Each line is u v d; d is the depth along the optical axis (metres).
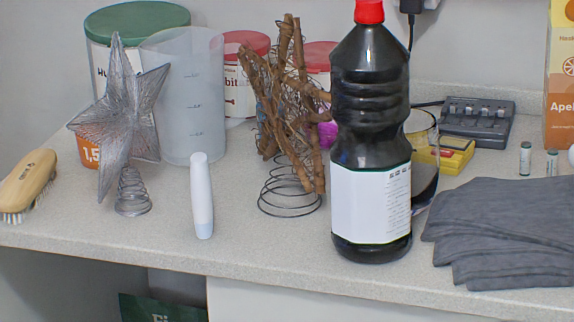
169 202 1.718
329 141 1.810
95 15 1.955
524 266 1.495
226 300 1.626
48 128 2.243
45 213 1.704
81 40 2.139
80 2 2.106
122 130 1.632
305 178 1.632
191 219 1.673
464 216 1.591
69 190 1.761
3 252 1.790
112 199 1.732
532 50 1.890
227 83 1.914
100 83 1.920
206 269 1.591
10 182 1.702
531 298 1.473
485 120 1.871
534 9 1.861
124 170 1.809
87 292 2.063
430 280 1.516
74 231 1.657
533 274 1.493
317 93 1.566
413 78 1.964
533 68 1.902
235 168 1.801
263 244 1.608
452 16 1.907
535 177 1.741
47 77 2.195
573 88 1.765
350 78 1.444
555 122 1.792
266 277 1.566
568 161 1.743
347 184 1.506
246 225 1.653
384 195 1.502
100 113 1.619
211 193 1.607
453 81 1.947
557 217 1.575
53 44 2.161
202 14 2.042
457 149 1.772
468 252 1.528
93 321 2.096
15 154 2.293
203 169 1.581
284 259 1.573
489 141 1.816
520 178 1.740
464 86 1.934
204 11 2.039
